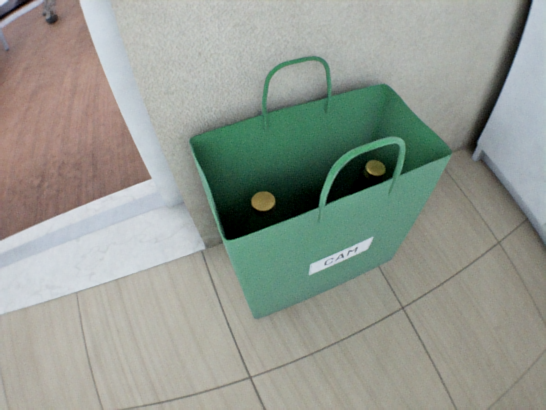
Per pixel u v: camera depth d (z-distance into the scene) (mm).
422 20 424
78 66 1280
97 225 737
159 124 409
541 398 394
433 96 593
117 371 530
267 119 450
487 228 688
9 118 1102
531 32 439
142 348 565
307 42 397
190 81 378
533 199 605
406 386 497
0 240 717
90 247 702
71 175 852
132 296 634
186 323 600
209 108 423
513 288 583
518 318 536
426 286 619
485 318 554
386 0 376
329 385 516
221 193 538
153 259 683
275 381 527
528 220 688
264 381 528
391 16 402
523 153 603
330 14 372
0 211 783
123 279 658
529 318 529
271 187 579
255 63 395
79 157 895
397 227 509
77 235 721
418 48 472
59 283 642
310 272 495
